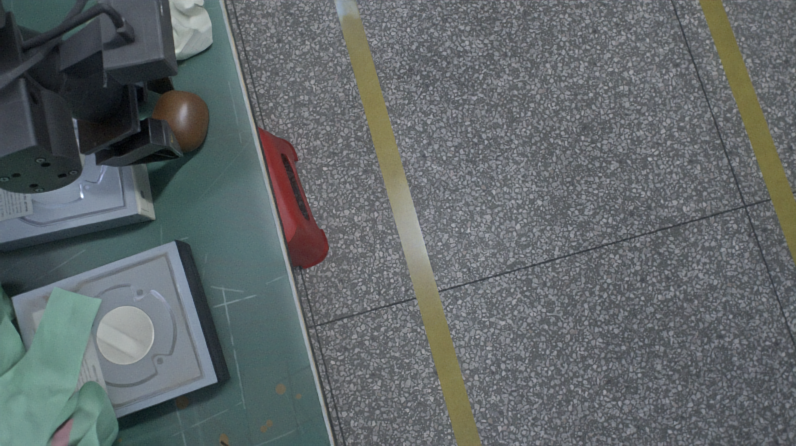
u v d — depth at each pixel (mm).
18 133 472
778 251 1502
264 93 1563
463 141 1543
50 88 534
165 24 521
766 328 1477
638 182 1527
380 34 1583
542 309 1486
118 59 502
